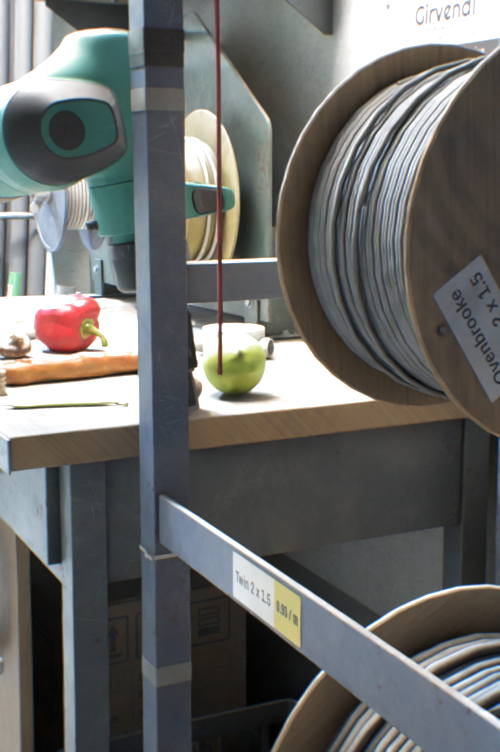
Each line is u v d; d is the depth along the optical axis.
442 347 0.728
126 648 1.640
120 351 1.293
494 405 0.755
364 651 0.674
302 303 0.878
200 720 1.475
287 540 1.145
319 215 0.848
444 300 0.722
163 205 0.930
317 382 1.233
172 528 0.946
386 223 0.766
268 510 1.129
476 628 0.953
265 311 1.529
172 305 0.948
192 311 1.918
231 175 1.505
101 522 1.044
